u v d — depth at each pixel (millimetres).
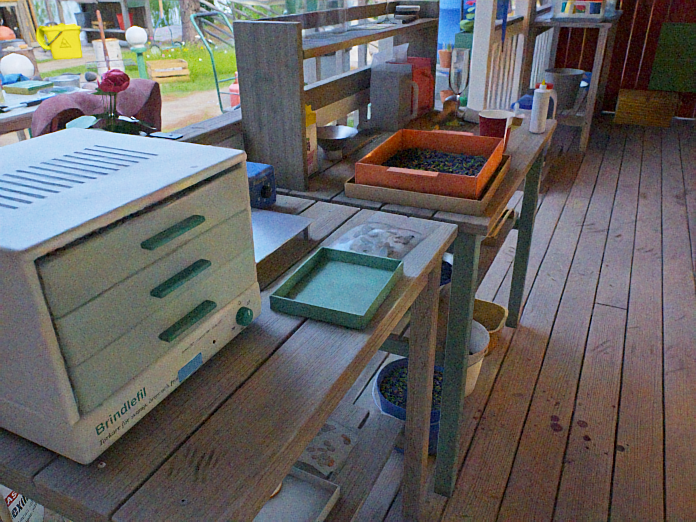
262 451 565
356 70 1796
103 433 545
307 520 1050
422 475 1304
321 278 870
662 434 1608
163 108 5496
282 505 1080
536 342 2008
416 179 1124
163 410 619
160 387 608
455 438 1328
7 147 693
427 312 1098
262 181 1088
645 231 2838
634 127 4670
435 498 1421
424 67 1779
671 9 4627
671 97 4609
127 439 581
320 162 1409
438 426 1480
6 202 527
